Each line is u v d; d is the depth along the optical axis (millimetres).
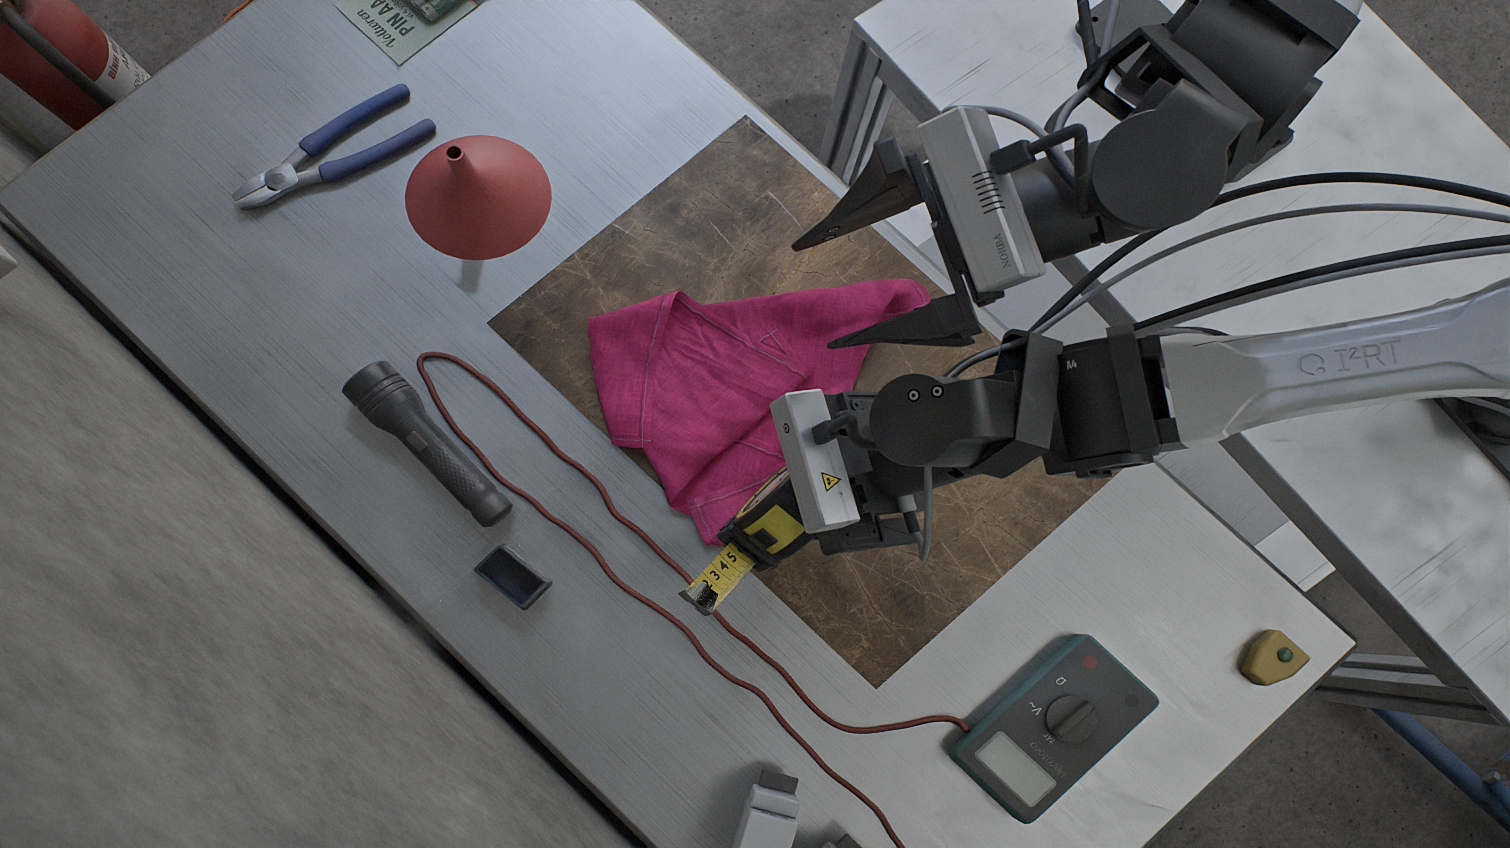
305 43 1110
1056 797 981
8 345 781
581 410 1058
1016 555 1045
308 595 857
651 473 1051
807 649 1030
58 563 545
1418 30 2021
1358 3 631
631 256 1082
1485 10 2029
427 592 1032
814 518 764
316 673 716
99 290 1069
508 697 1019
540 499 1046
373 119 1100
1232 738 1025
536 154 1097
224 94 1101
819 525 760
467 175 1015
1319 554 1723
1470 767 1827
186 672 557
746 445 1053
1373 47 1113
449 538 1039
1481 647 1026
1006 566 1043
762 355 1062
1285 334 699
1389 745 1830
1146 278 1073
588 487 1049
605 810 1054
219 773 495
